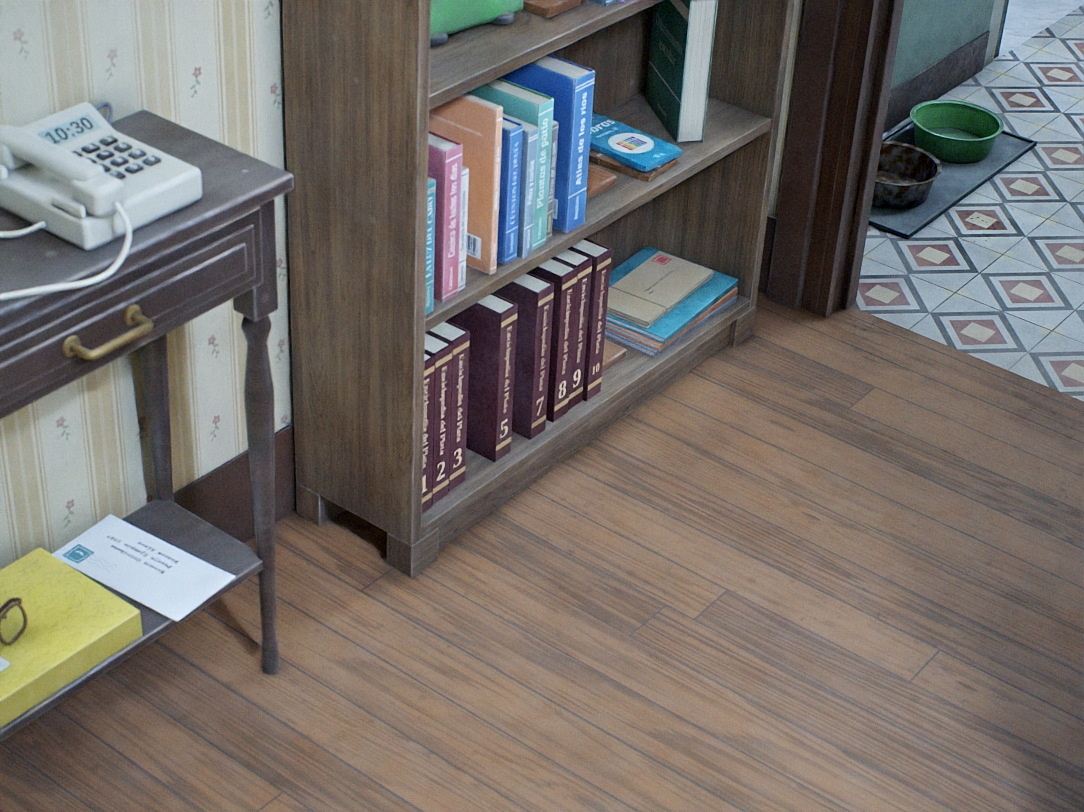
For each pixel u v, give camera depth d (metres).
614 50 3.081
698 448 3.084
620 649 2.666
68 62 2.193
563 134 2.693
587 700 2.575
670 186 2.949
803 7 3.195
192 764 2.438
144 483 2.593
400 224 2.463
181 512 2.551
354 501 2.781
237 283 2.170
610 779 2.453
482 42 2.515
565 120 2.680
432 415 2.687
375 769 2.447
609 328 3.196
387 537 2.768
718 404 3.195
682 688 2.605
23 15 2.113
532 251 2.724
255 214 2.155
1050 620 2.763
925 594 2.800
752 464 3.054
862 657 2.676
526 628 2.693
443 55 2.474
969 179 3.935
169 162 2.098
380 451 2.692
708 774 2.469
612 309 3.187
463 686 2.586
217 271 2.129
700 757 2.495
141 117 2.280
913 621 2.747
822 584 2.808
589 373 3.006
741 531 2.906
